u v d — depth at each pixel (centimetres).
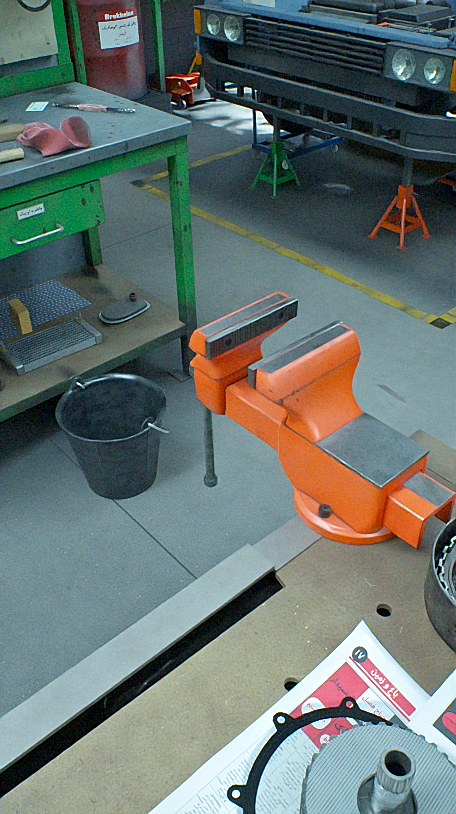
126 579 187.1
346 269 318.3
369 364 260.9
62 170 184.4
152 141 198.6
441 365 259.5
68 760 65.2
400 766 55.8
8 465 222.3
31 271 266.5
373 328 279.8
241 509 205.9
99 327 242.8
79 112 213.3
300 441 85.7
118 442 192.0
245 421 96.0
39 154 184.8
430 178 401.3
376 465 80.7
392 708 68.5
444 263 321.1
